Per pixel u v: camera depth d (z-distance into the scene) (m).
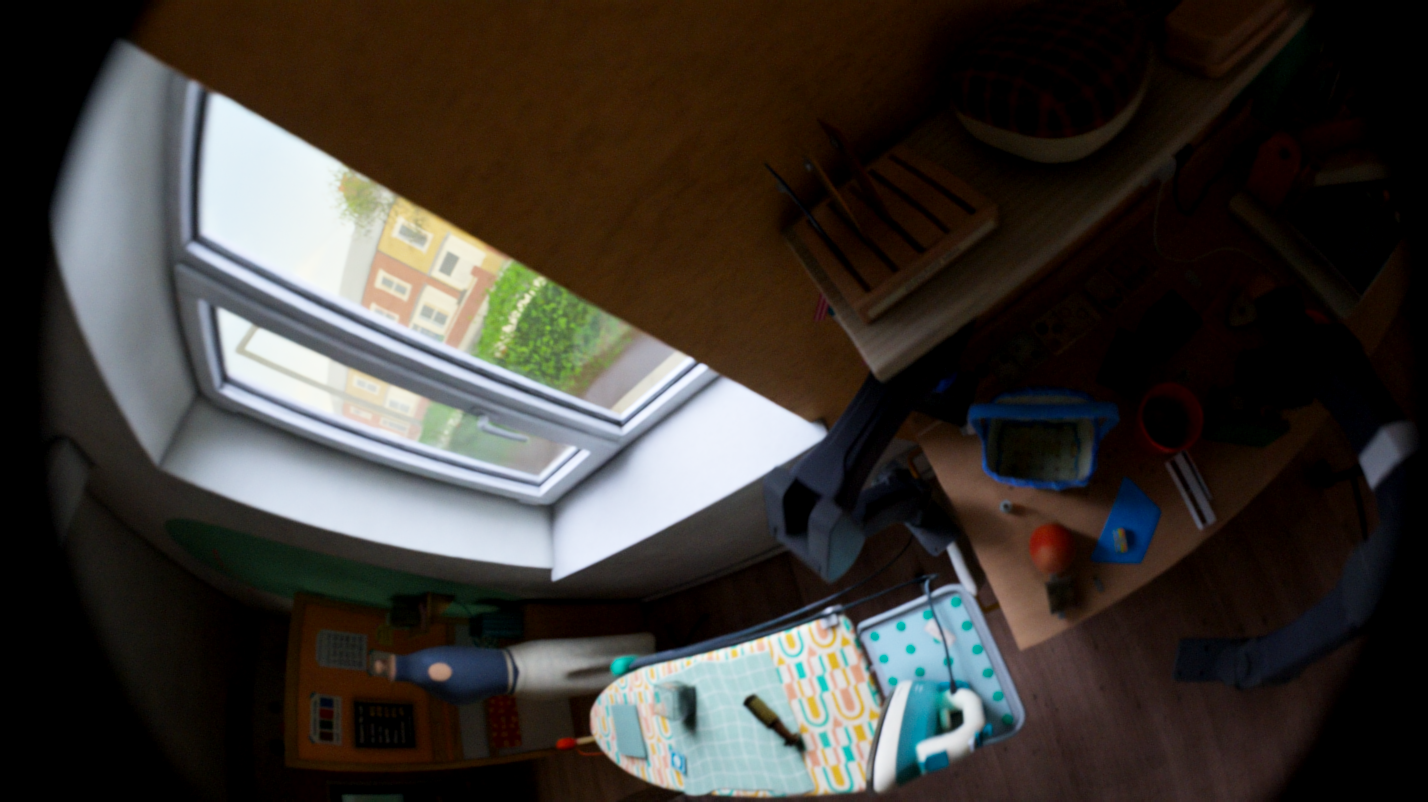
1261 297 0.185
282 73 0.110
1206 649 0.198
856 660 0.563
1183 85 0.120
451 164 0.233
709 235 0.362
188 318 0.296
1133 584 0.332
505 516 1.118
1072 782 0.509
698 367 0.937
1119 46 0.112
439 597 1.239
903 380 0.353
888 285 0.240
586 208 0.305
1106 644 0.696
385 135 0.191
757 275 0.416
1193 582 0.565
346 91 0.151
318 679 0.857
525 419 0.854
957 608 0.507
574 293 0.370
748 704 0.607
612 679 1.202
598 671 1.180
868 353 0.259
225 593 1.114
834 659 0.588
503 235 0.298
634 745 0.743
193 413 0.386
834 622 0.616
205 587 0.871
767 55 0.238
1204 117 0.112
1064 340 0.541
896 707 0.386
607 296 0.386
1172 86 0.127
